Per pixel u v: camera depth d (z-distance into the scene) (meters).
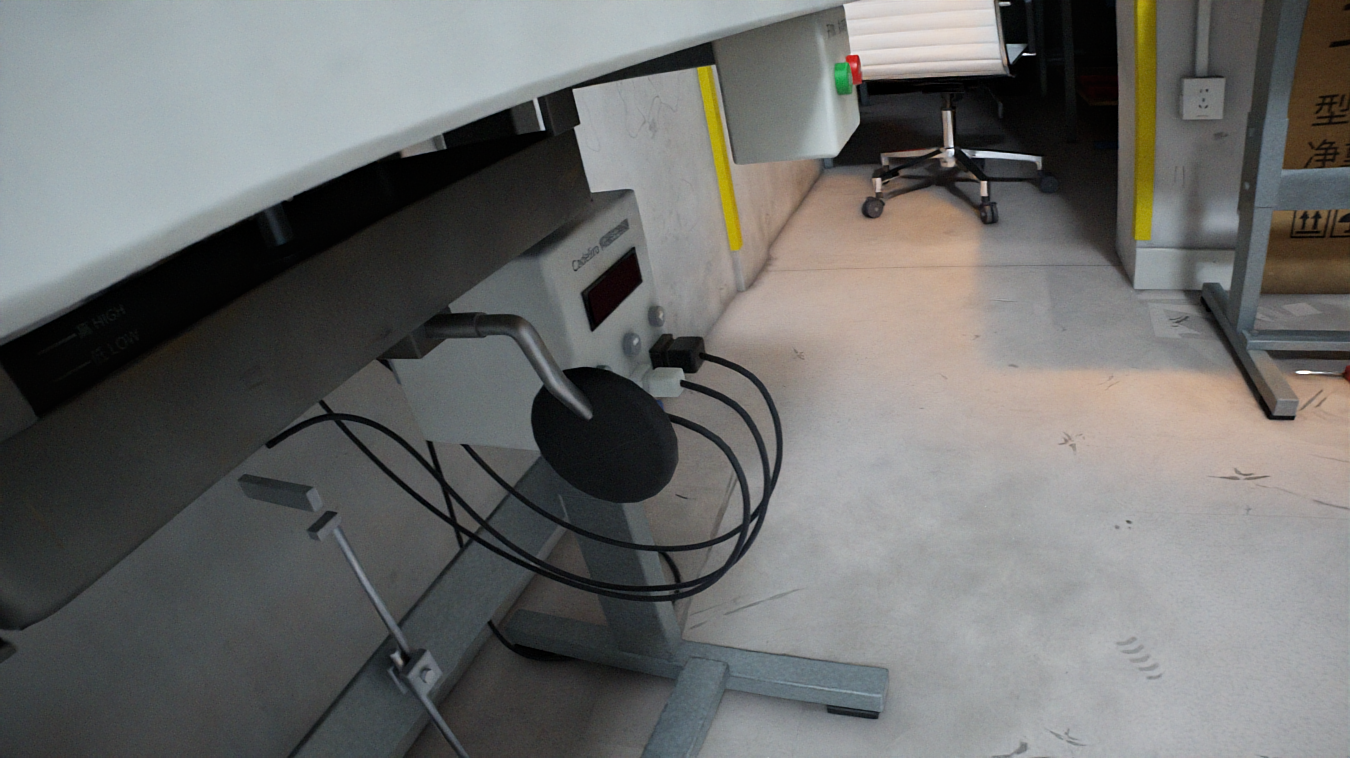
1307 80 1.129
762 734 0.754
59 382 0.275
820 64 0.342
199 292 0.344
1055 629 0.781
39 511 0.152
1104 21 3.905
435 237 0.296
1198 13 1.157
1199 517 0.866
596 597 1.004
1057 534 0.917
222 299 0.358
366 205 0.454
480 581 0.615
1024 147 2.749
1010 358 1.345
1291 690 0.619
